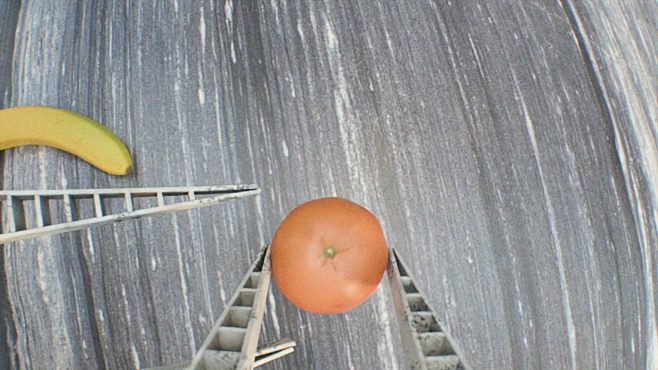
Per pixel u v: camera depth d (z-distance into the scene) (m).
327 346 0.311
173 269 0.314
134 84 0.338
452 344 0.140
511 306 0.324
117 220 0.174
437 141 0.345
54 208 0.315
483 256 0.330
